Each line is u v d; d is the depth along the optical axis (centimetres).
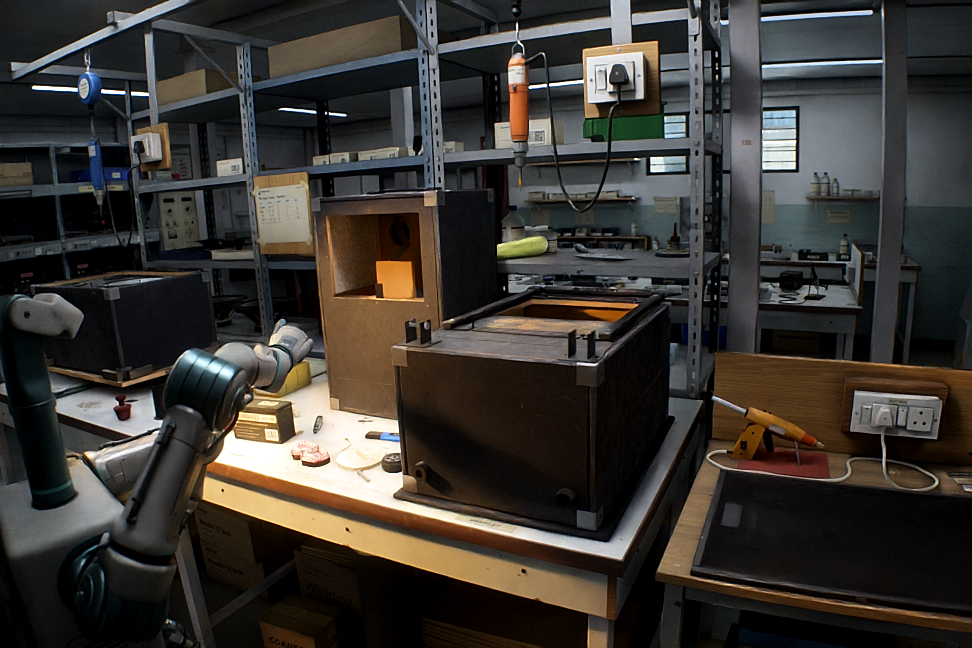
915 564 92.3
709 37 175.0
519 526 111.8
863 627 86.0
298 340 125.0
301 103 270.1
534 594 110.1
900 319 503.5
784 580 93.0
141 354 199.3
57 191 437.7
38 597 69.9
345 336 170.5
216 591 220.8
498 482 113.7
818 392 136.7
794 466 132.0
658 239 590.4
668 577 97.9
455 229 156.6
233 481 144.5
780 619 160.1
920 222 480.4
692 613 199.8
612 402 109.4
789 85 506.7
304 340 126.6
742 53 188.9
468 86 528.0
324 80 221.5
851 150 494.8
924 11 281.6
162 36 297.9
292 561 211.0
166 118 275.4
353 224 179.8
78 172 476.8
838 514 110.8
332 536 131.9
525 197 644.7
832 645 153.8
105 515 77.6
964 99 443.2
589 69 113.7
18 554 68.3
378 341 165.4
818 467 130.4
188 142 604.3
